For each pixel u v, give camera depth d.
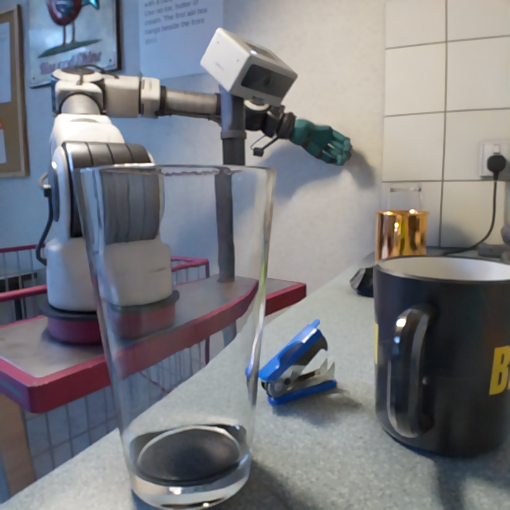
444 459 0.215
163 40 1.232
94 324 0.488
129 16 1.281
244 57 0.659
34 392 0.391
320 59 1.040
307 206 1.107
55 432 0.911
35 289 0.616
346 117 1.031
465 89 0.899
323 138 1.003
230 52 0.674
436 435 0.214
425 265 0.274
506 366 0.206
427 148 0.951
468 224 0.935
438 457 0.217
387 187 1.001
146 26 1.253
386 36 0.956
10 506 0.183
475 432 0.210
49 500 0.188
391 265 0.265
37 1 1.432
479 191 0.916
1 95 1.588
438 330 0.205
